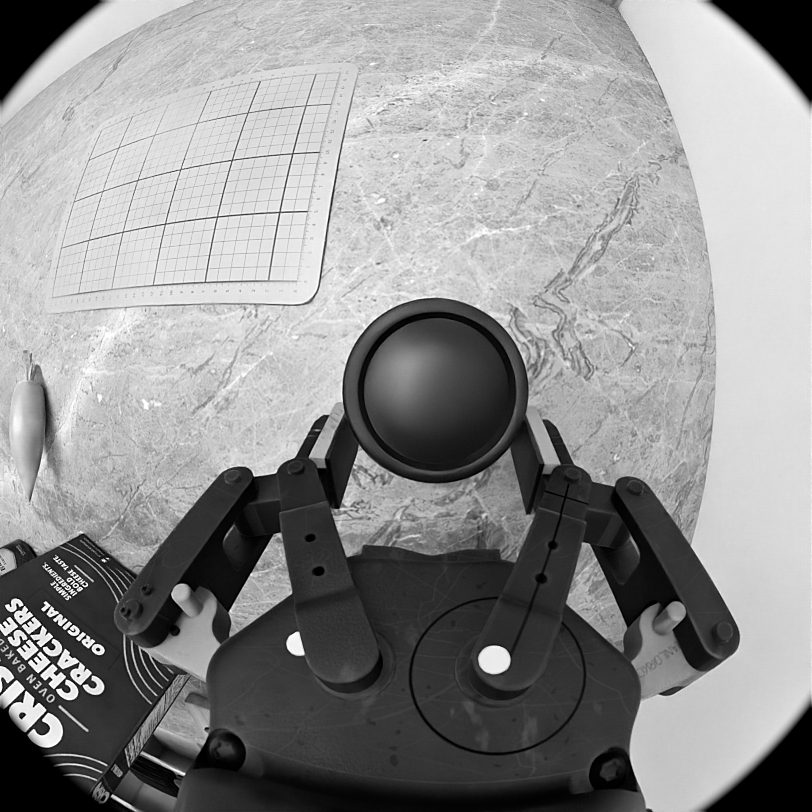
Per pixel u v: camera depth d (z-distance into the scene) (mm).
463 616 58
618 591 76
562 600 53
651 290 212
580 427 220
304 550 66
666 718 176
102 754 69
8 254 203
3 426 220
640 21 158
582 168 204
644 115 197
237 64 192
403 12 188
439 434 110
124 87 188
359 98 199
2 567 171
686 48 127
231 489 88
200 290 209
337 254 211
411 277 212
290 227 206
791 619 98
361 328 215
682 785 102
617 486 84
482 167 205
